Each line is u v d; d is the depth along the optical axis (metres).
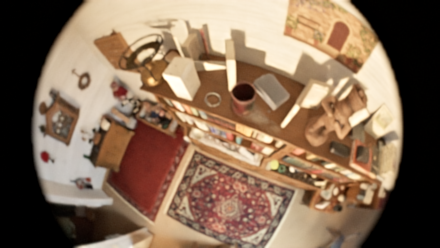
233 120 0.657
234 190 2.128
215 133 1.285
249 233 1.863
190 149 2.411
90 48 1.179
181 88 0.630
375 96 0.357
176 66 0.561
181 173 2.298
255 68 0.736
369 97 0.402
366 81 0.353
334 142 0.529
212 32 0.631
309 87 0.451
